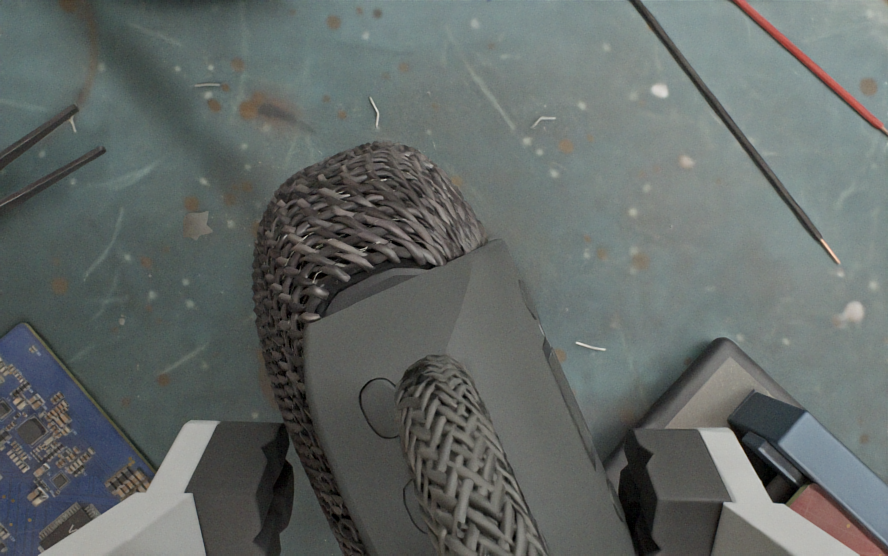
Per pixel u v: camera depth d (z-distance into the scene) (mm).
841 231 182
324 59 177
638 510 102
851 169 182
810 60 179
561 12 178
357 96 178
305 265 85
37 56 175
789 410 154
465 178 179
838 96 181
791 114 181
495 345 81
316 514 181
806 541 82
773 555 83
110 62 176
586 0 178
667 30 179
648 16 177
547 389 87
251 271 178
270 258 91
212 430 102
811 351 183
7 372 176
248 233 178
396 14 177
